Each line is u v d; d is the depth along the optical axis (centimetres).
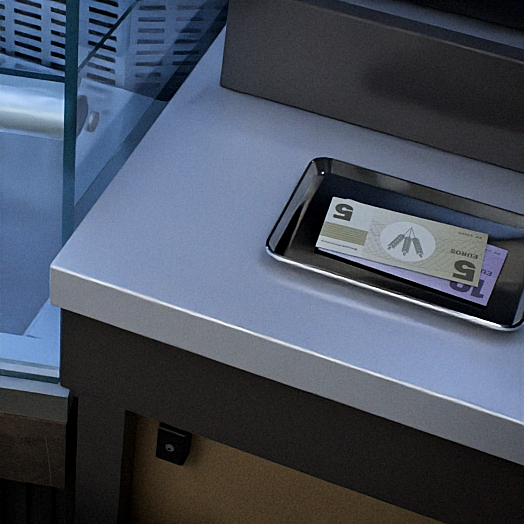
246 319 93.9
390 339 93.4
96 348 103.7
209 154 107.6
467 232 101.9
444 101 107.0
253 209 102.9
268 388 99.0
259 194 104.3
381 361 91.7
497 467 94.8
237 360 95.2
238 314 94.2
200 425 104.5
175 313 94.8
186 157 107.2
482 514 98.3
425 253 99.7
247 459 115.4
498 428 89.5
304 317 94.4
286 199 104.0
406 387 90.5
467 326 94.8
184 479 120.5
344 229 101.2
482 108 106.0
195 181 105.0
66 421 117.5
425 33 104.3
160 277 96.6
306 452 101.7
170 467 120.2
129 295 95.5
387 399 91.8
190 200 103.2
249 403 100.8
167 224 100.9
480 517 98.6
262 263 98.4
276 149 108.7
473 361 92.3
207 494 120.5
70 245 98.5
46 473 122.4
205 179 105.2
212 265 97.9
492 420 89.3
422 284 97.3
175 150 107.8
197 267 97.6
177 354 100.6
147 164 106.2
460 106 106.7
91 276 96.2
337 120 112.2
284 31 108.8
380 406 92.5
